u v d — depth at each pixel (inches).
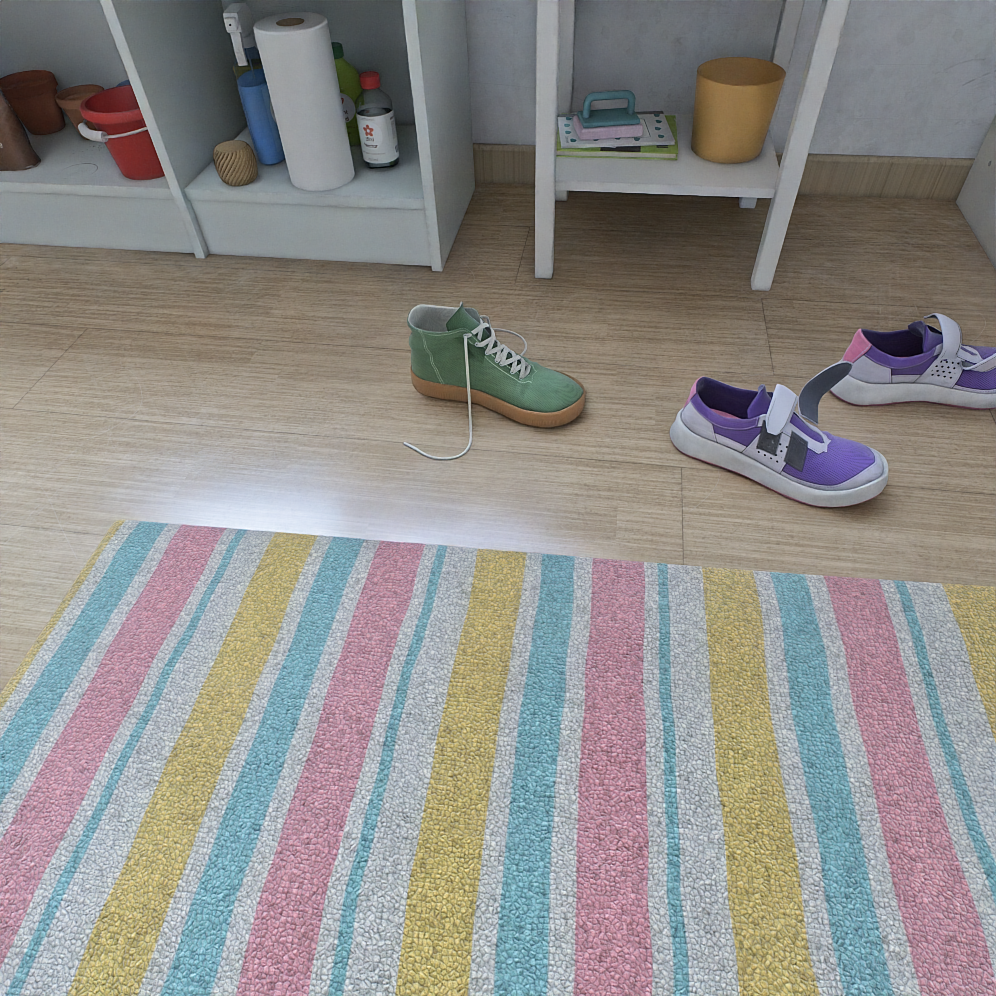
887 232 48.09
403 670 26.87
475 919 21.18
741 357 39.37
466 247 48.58
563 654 27.07
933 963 20.09
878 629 27.36
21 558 31.37
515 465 34.26
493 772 24.07
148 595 29.49
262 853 22.57
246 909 21.47
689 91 48.83
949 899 21.13
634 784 23.68
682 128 45.95
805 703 25.43
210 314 44.03
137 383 39.57
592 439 35.32
